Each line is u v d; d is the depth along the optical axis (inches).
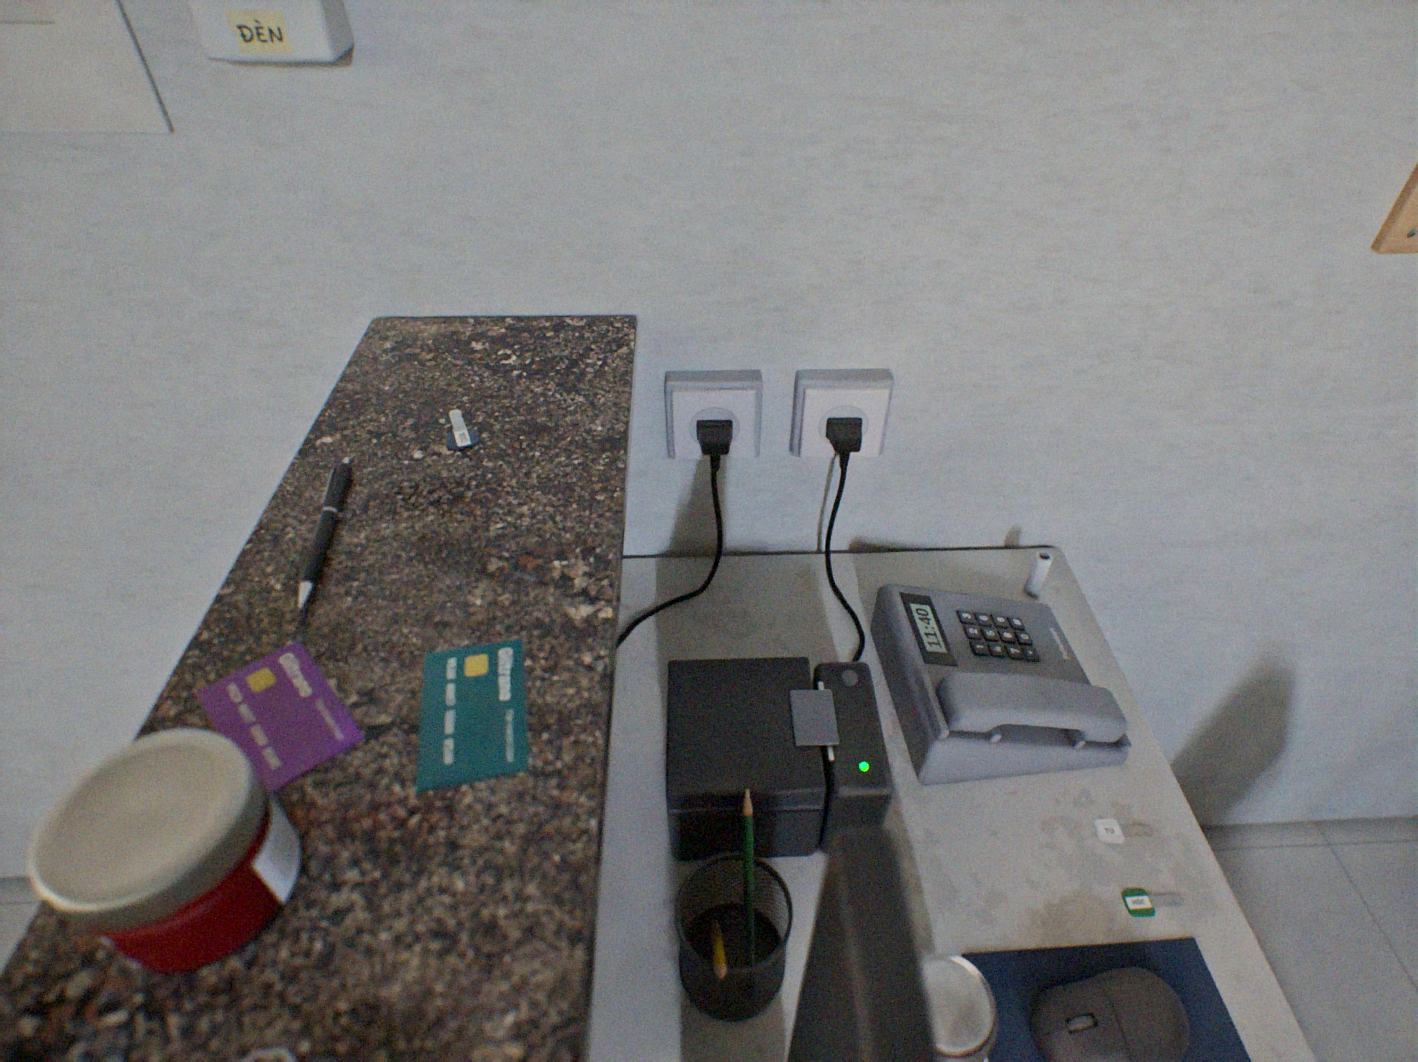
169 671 42.11
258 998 12.91
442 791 15.60
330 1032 12.58
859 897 10.58
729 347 31.22
